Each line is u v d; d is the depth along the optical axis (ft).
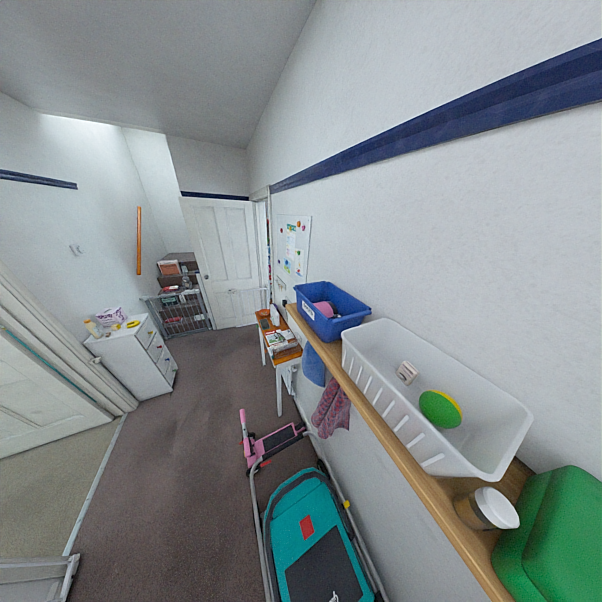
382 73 1.117
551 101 0.566
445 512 0.679
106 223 5.146
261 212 6.363
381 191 1.310
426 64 0.893
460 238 0.920
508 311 0.801
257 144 4.140
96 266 4.440
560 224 0.624
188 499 3.367
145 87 2.749
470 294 0.926
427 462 0.731
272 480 3.688
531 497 0.657
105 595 2.414
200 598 2.458
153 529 3.005
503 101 0.665
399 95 1.052
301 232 2.693
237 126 3.983
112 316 4.013
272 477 3.732
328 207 1.977
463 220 0.893
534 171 0.654
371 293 1.610
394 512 1.862
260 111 3.345
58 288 3.326
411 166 1.076
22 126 3.092
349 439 2.545
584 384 0.636
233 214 5.955
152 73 2.450
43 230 3.220
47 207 3.372
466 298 0.946
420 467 0.808
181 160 4.941
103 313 3.958
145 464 3.800
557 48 0.544
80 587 2.449
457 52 0.774
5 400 3.169
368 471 2.213
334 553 2.285
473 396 0.938
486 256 0.837
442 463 0.675
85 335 3.739
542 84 0.570
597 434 0.623
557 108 0.563
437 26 0.815
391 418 0.912
